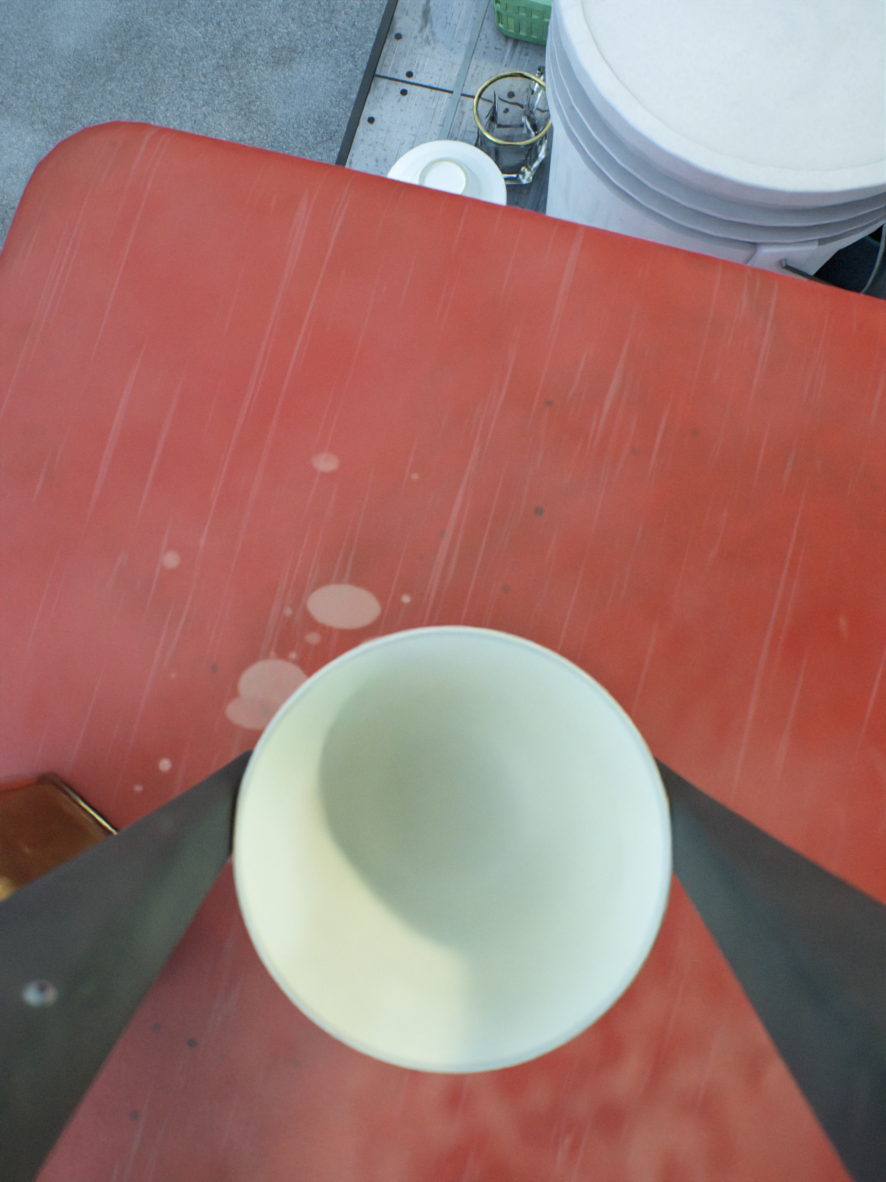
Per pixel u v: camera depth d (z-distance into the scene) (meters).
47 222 0.249
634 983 0.220
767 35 0.483
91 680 0.234
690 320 0.237
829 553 0.229
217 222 0.246
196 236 0.246
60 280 0.247
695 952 0.220
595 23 0.489
